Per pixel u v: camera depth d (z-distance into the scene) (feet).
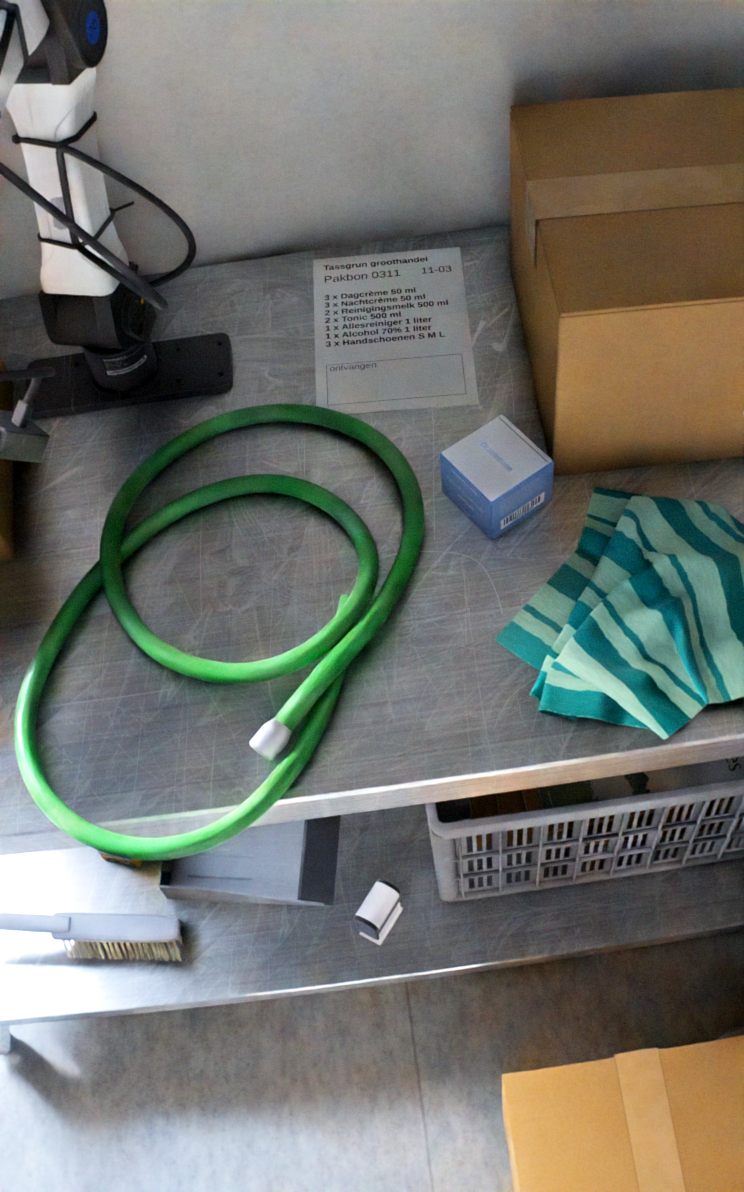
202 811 3.216
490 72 3.780
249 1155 5.353
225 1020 5.689
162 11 3.472
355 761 3.254
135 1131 5.441
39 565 3.659
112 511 3.611
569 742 3.233
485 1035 5.563
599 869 5.145
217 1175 5.315
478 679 3.351
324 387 3.924
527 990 5.657
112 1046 5.657
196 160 3.943
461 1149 5.301
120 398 3.928
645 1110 4.379
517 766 3.210
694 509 3.547
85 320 3.573
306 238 4.277
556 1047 5.506
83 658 3.481
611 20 3.655
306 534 3.641
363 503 3.682
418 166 4.066
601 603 3.393
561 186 3.357
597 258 3.206
